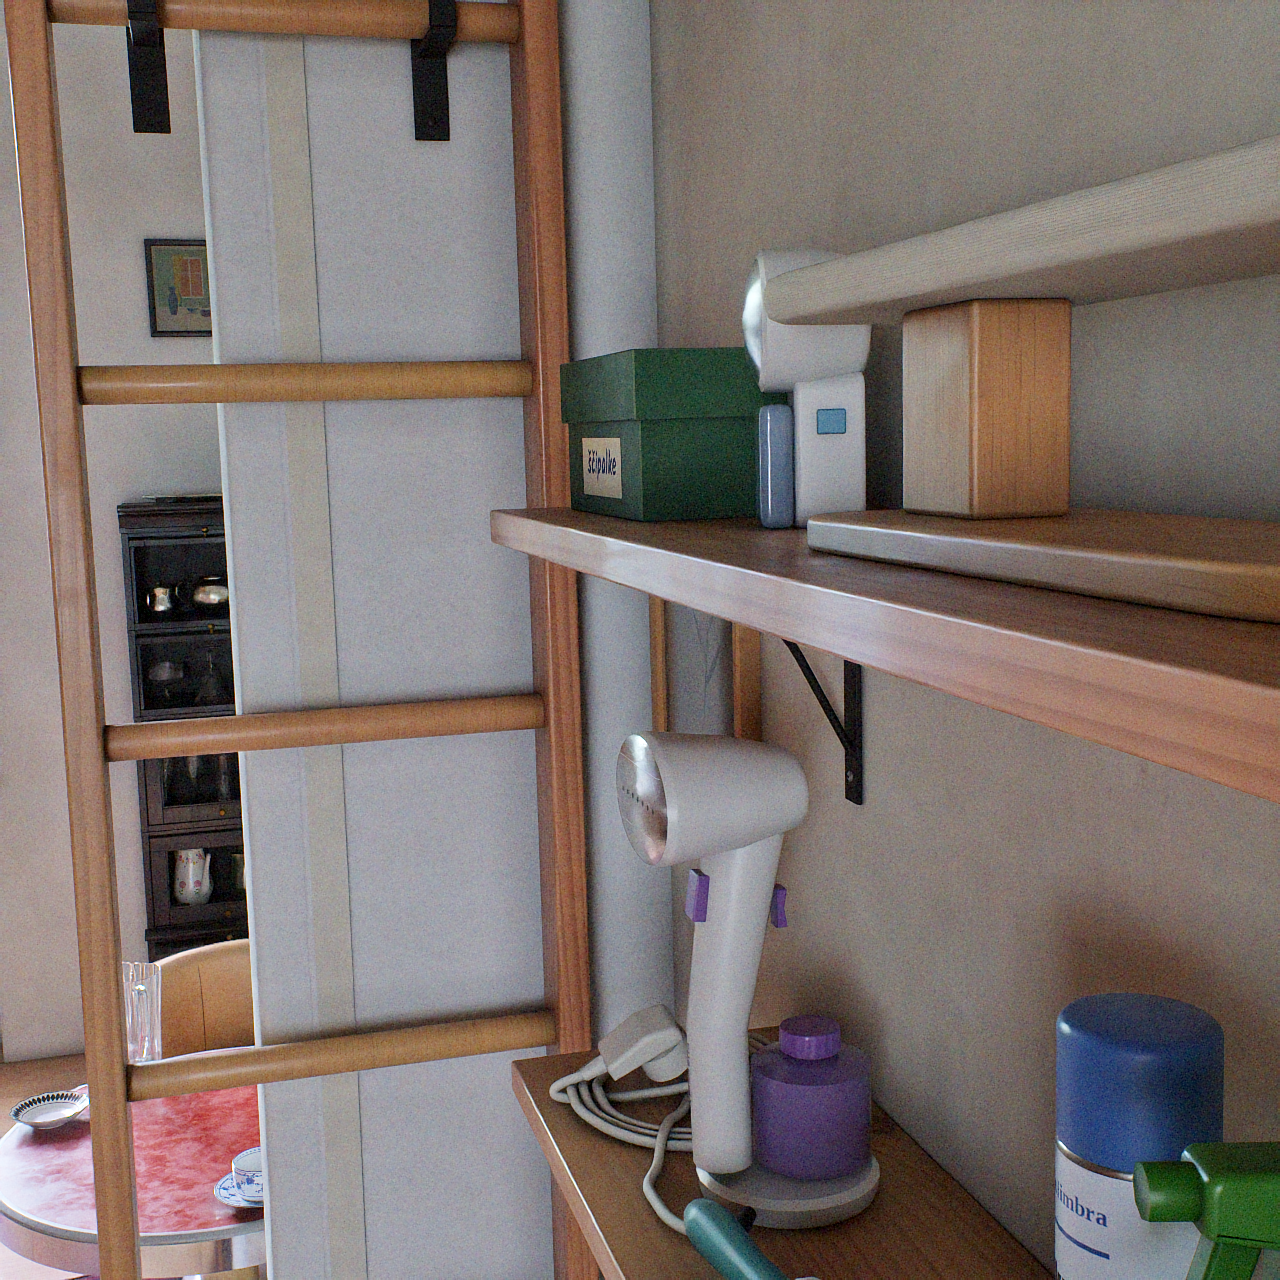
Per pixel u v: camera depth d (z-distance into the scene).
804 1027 0.903
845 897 1.055
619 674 1.424
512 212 1.351
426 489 1.359
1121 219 0.417
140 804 4.604
